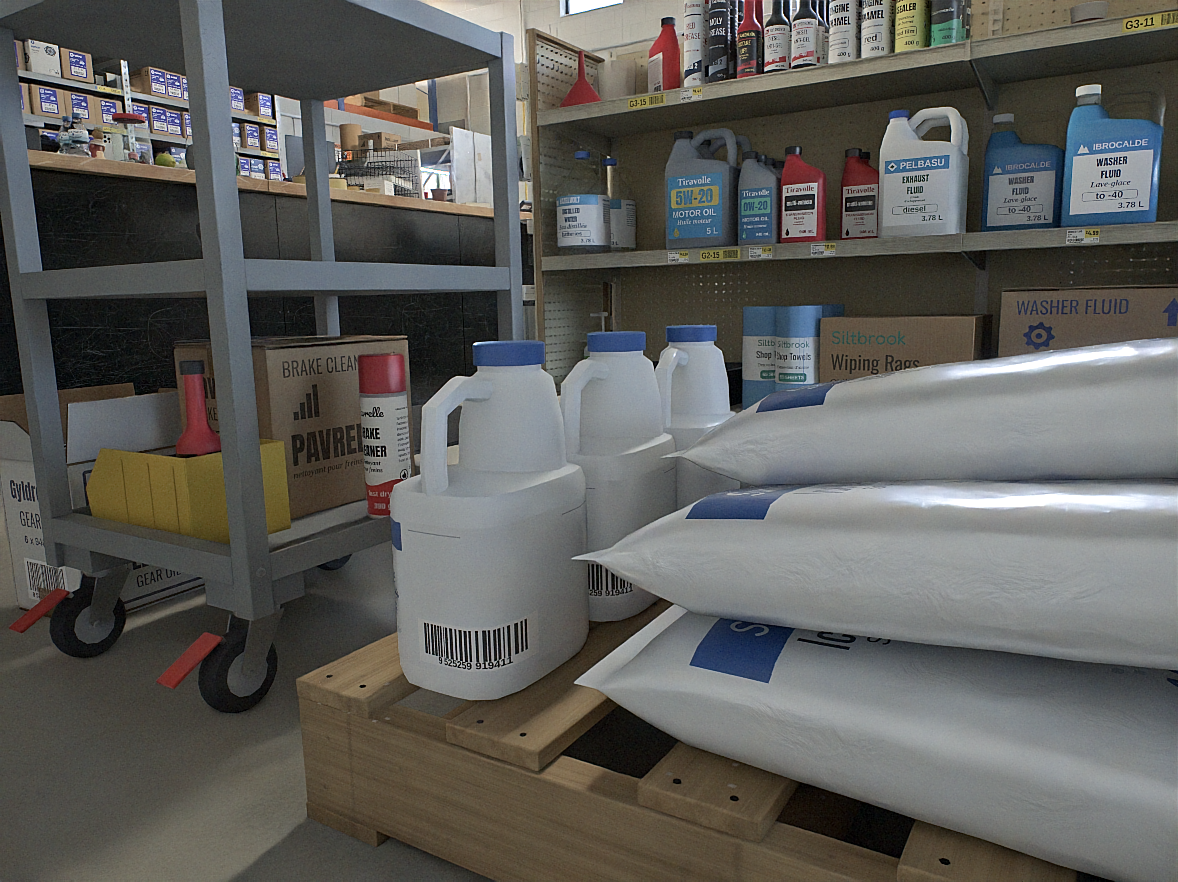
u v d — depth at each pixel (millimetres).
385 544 1728
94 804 838
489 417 763
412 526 723
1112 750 472
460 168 7067
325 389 1291
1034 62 1992
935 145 1930
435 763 703
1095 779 467
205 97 871
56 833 792
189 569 1013
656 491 931
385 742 731
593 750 917
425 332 4093
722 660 593
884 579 515
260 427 1228
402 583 743
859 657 572
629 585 898
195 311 3067
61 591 1157
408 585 738
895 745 521
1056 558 465
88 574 1187
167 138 5547
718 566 574
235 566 965
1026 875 497
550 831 647
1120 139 1743
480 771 677
